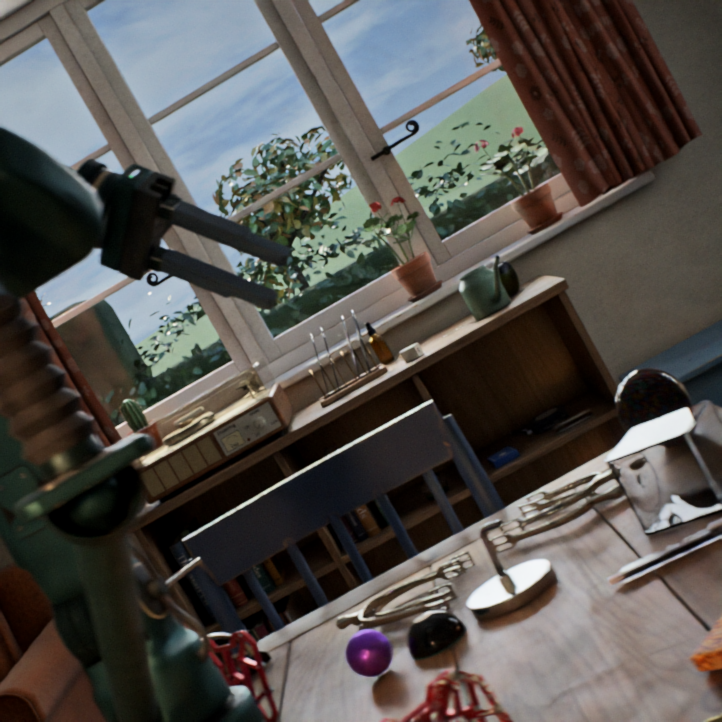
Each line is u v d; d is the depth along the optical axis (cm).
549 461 356.7
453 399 355.6
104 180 105.6
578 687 93.5
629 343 354.0
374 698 114.8
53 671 312.2
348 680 123.5
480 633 115.7
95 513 56.6
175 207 105.2
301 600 358.4
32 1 367.2
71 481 54.5
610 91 338.3
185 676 94.7
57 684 310.3
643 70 337.3
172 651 95.4
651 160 340.5
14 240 59.9
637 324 353.2
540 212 352.4
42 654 319.0
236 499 363.0
